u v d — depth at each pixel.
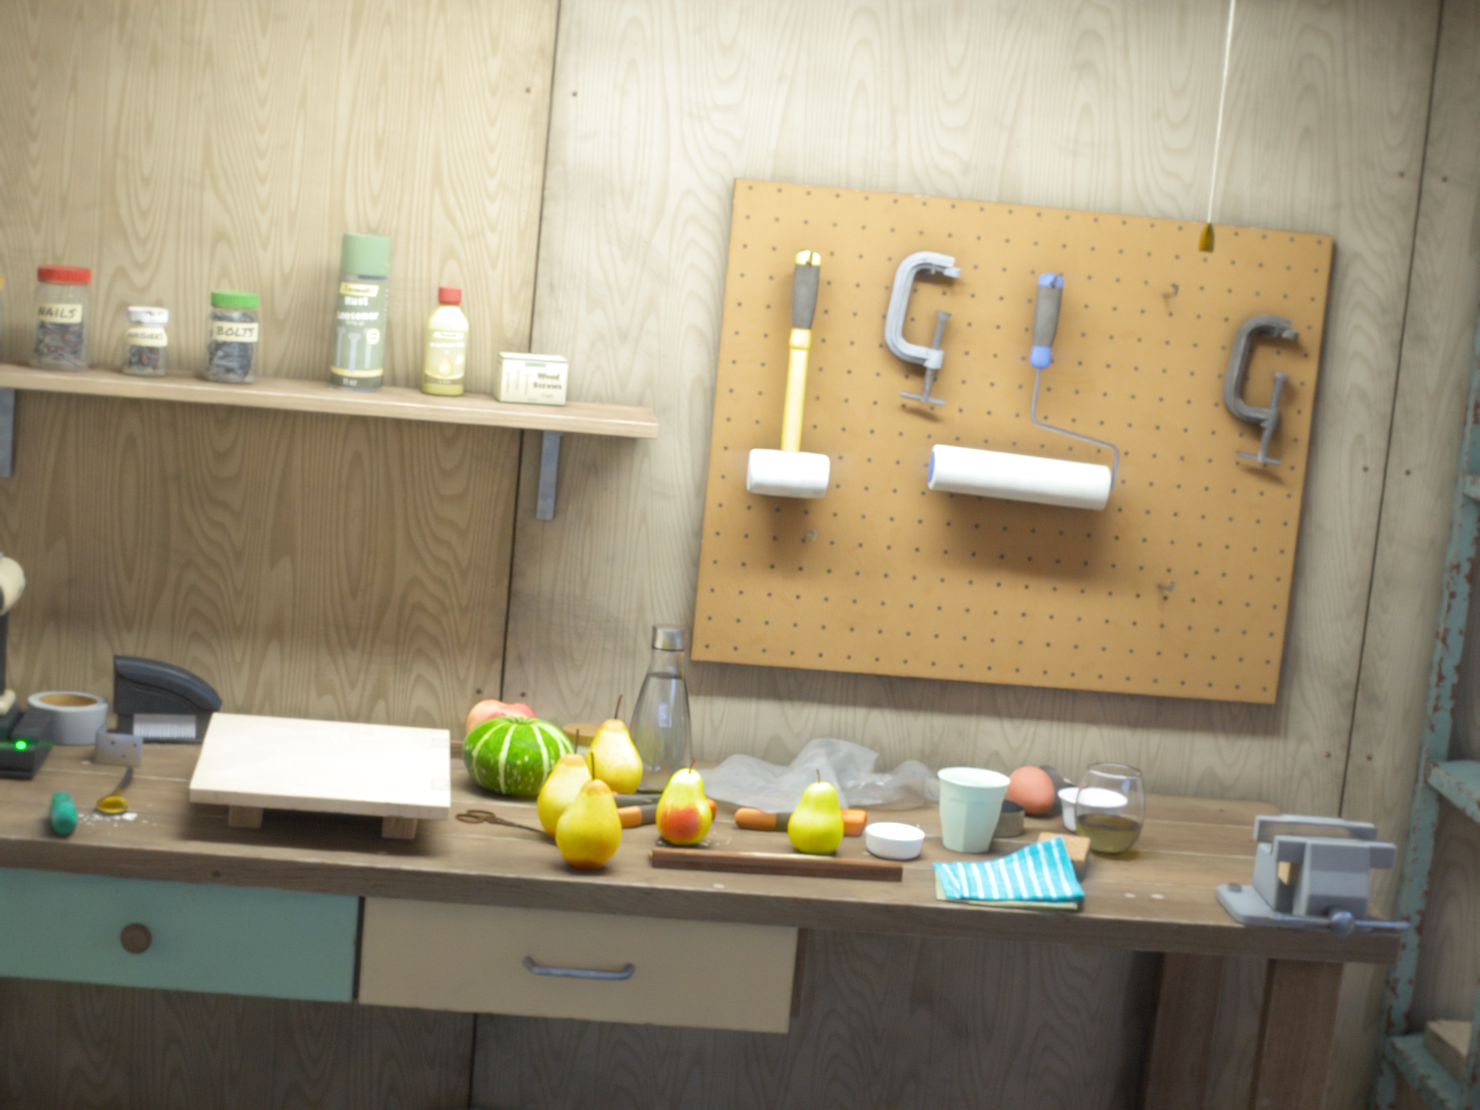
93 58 3.894
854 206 3.973
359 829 3.608
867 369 4.015
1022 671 4.108
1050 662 4.108
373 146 3.942
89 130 3.912
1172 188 4.023
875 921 3.519
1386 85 4.015
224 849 3.466
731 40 3.947
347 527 4.035
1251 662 4.127
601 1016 3.548
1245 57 3.996
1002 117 3.990
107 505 4.007
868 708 4.130
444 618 4.067
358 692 4.078
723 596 4.060
